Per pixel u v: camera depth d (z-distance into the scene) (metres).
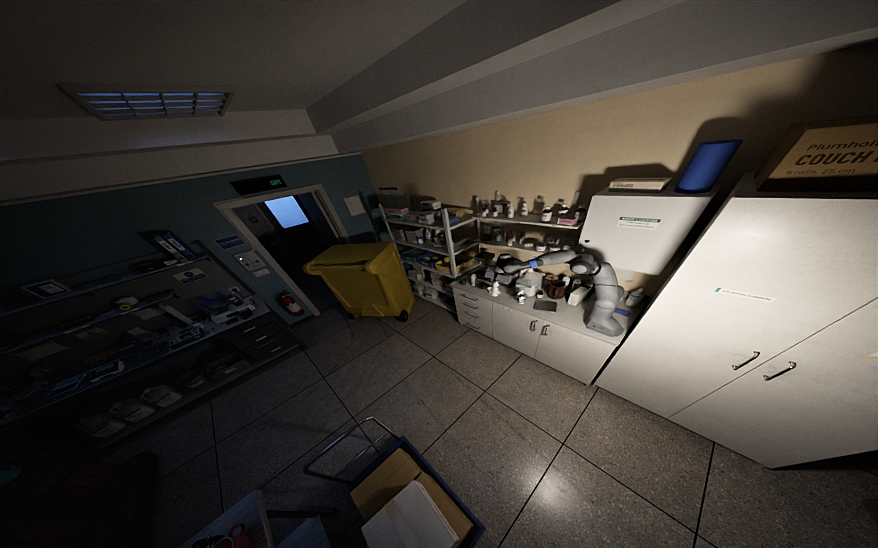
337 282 2.724
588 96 0.950
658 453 1.533
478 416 1.903
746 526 1.220
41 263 1.783
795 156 0.717
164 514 1.625
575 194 1.587
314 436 1.950
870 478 1.305
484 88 1.137
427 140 2.123
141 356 2.013
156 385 2.382
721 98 0.983
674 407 1.521
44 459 1.444
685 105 1.055
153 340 2.208
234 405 2.333
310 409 2.174
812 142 0.685
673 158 1.182
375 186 3.177
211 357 2.633
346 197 3.052
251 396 2.400
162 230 2.116
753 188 0.838
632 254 1.366
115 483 1.634
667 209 1.137
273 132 1.836
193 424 2.211
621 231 1.329
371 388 2.280
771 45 0.620
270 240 5.023
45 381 1.835
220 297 2.603
